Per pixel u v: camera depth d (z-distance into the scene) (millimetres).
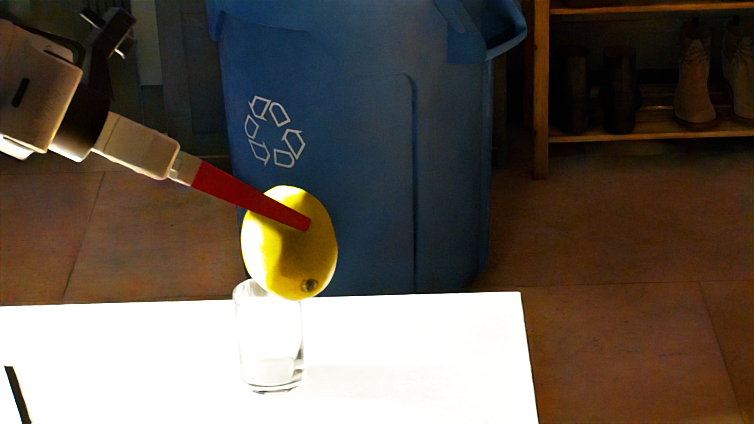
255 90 3268
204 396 1760
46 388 1784
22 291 3602
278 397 1754
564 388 3203
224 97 3427
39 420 1732
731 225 3751
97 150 1274
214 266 3669
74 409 1747
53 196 3996
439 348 1826
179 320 1897
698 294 3492
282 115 3252
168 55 3898
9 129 1221
